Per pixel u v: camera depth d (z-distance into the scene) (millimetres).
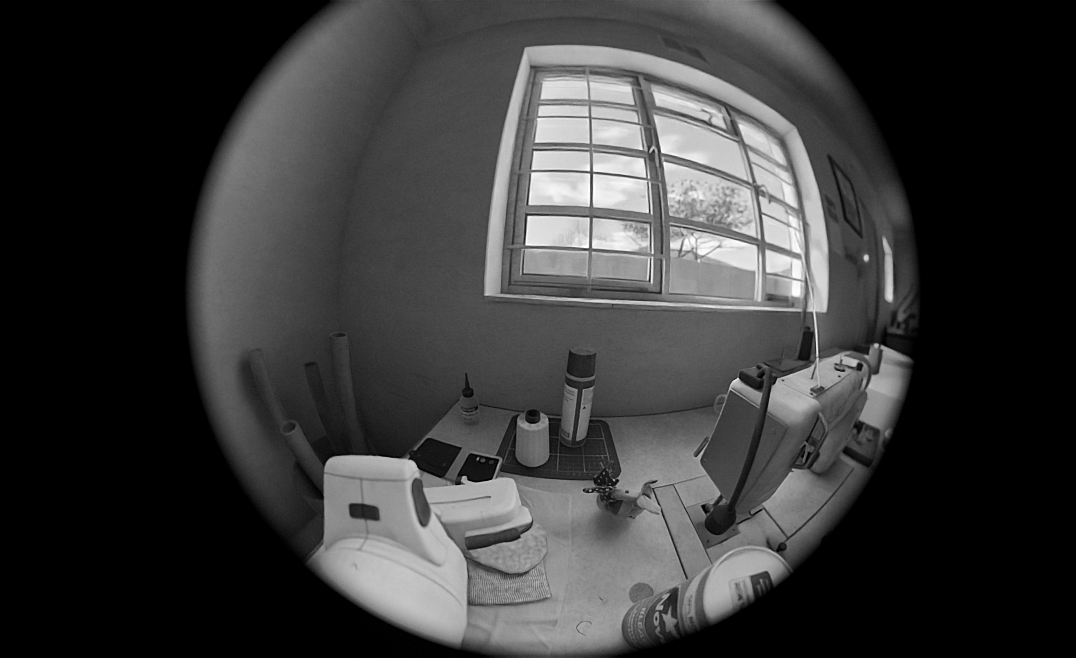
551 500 191
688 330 407
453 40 398
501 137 415
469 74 408
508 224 536
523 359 438
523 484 219
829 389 68
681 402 416
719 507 72
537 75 508
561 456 286
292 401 223
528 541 115
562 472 247
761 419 80
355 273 471
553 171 513
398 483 54
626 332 419
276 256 213
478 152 422
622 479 225
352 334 486
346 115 295
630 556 89
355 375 497
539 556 95
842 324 320
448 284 443
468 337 446
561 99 511
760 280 483
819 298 384
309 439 234
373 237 458
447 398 461
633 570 69
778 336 379
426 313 452
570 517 160
